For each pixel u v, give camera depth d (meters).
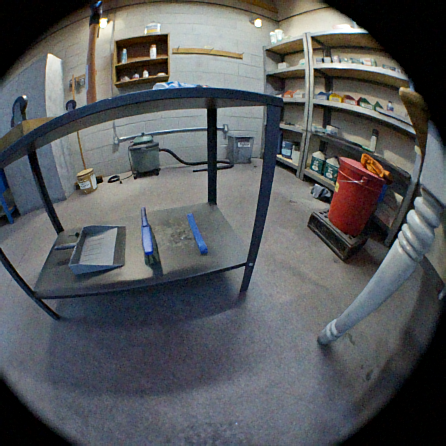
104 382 0.328
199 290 0.668
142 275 0.509
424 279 0.408
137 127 1.707
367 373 0.239
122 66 1.096
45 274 0.466
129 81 1.202
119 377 0.358
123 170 1.962
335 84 0.970
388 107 0.477
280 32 0.938
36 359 0.282
